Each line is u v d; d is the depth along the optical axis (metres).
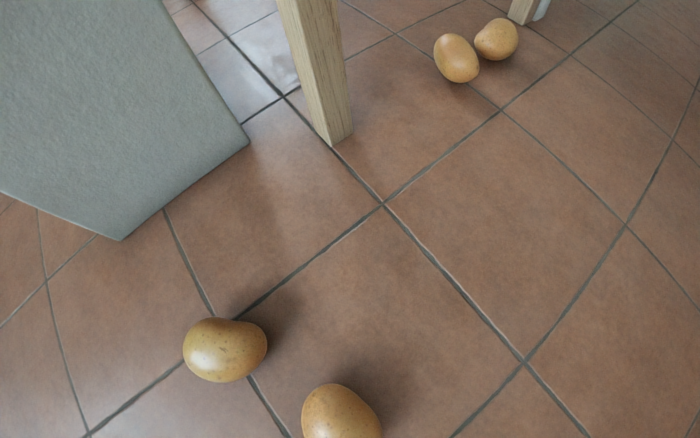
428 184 0.352
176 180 0.340
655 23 0.506
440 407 0.256
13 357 0.276
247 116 0.411
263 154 0.382
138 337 0.291
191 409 0.261
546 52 0.447
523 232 0.322
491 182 0.349
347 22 0.493
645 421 0.226
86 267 0.328
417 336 0.285
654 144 0.365
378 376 0.271
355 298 0.303
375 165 0.366
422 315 0.293
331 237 0.331
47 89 0.167
